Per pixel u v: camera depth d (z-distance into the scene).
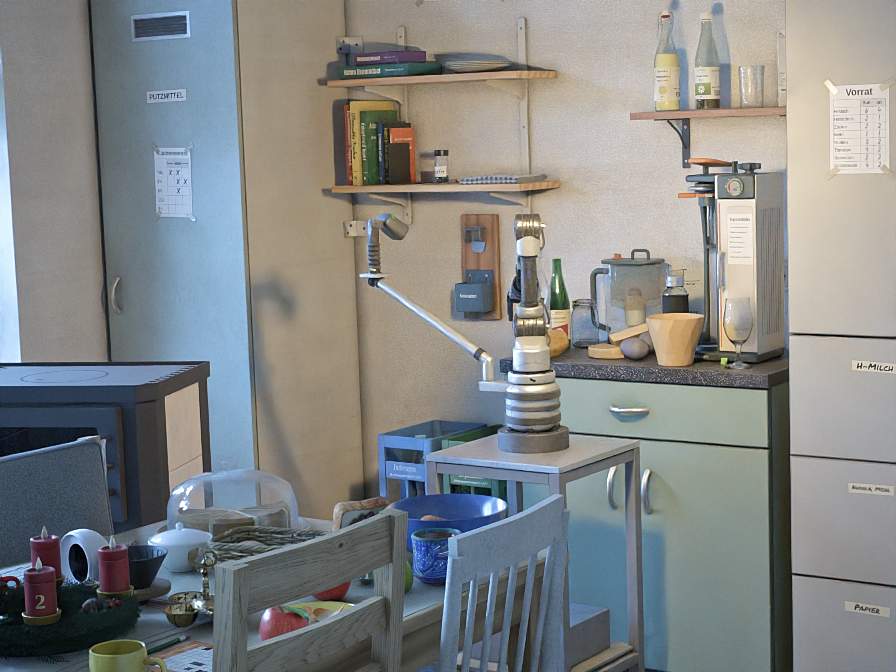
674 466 4.620
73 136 5.479
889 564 4.315
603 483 4.748
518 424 4.331
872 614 4.354
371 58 5.350
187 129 5.320
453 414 5.562
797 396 4.400
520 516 3.029
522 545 3.030
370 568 2.709
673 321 4.574
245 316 5.276
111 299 5.542
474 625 3.172
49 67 5.387
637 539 4.452
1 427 4.405
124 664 2.459
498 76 5.046
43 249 5.395
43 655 2.737
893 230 4.211
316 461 5.568
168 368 4.474
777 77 4.680
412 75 5.282
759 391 4.457
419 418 5.639
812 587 4.438
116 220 5.532
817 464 4.391
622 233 5.145
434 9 5.425
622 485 4.715
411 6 5.472
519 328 4.366
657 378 4.608
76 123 5.487
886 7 4.158
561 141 5.225
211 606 2.935
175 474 4.292
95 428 4.512
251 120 5.252
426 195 5.523
